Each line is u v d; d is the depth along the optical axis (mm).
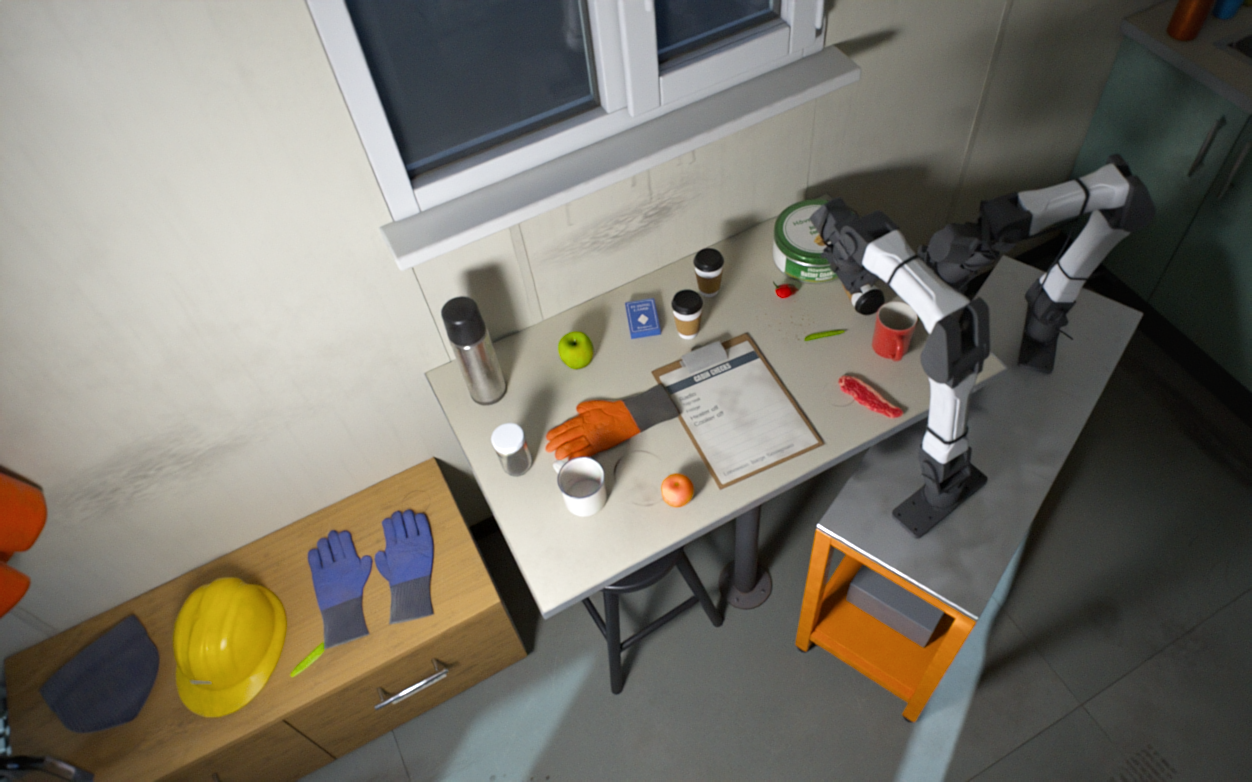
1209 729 2054
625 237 1905
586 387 1846
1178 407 2571
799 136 1948
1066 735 2073
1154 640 2186
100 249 1358
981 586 1611
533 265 1831
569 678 2235
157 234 1388
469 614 1880
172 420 1664
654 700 2189
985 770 2043
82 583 1851
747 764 2088
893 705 2143
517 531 1660
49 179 1246
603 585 1602
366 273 1640
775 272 1998
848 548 1695
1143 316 2706
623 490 1695
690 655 2247
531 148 1610
